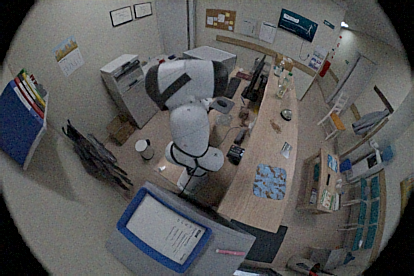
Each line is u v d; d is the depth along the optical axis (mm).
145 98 1630
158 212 407
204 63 254
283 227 1041
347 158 1335
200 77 250
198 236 360
